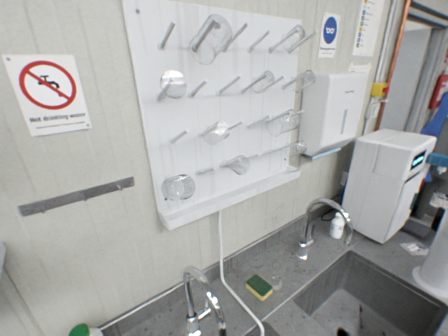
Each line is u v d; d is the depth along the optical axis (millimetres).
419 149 1007
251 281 965
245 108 806
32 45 455
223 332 562
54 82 490
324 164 1283
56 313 661
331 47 988
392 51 1351
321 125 936
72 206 595
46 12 451
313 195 1324
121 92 576
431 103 2004
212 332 810
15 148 491
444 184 2276
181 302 918
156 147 662
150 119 626
